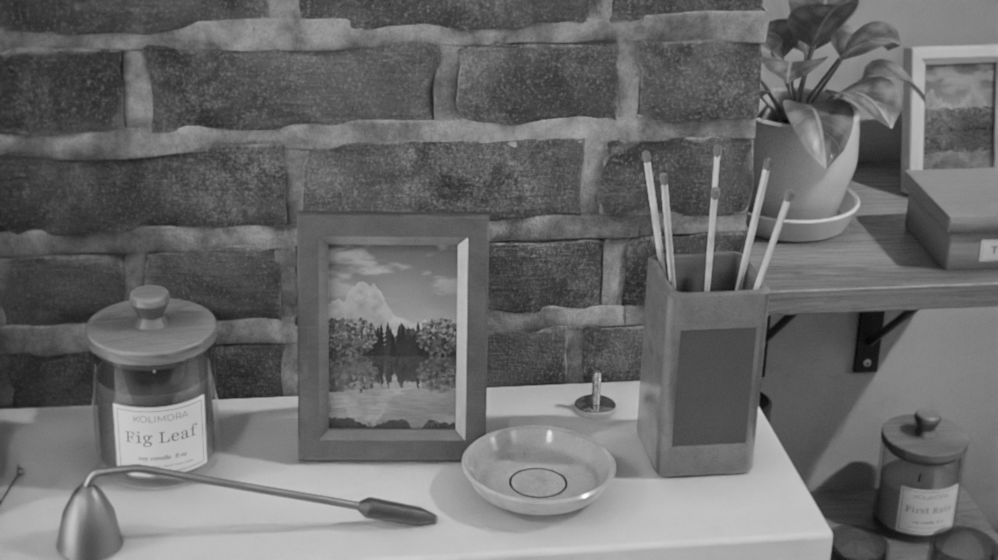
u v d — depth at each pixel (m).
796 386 1.811
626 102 1.258
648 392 1.222
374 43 1.212
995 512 1.912
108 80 1.196
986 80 1.636
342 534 1.138
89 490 1.098
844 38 1.552
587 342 1.326
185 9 1.183
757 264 1.489
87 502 1.096
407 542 1.132
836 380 1.815
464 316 1.201
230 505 1.166
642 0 1.227
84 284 1.252
